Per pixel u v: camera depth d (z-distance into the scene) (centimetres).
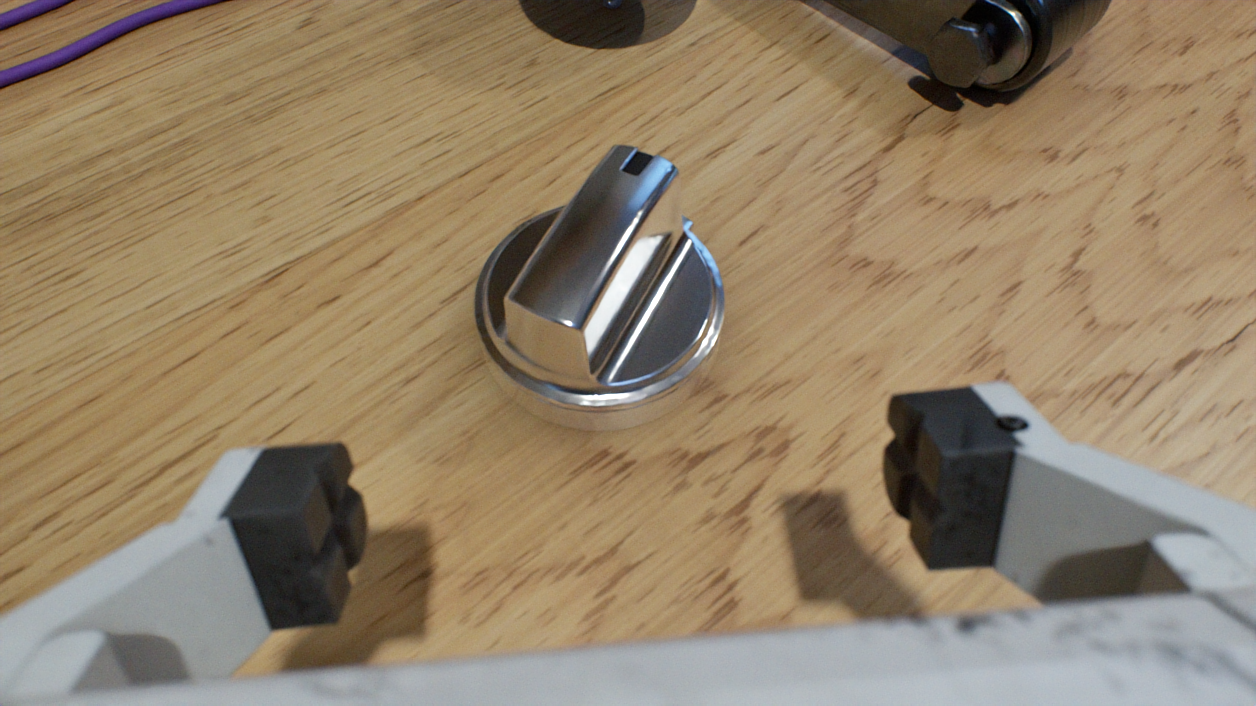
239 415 18.5
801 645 5.6
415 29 25.8
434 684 5.6
